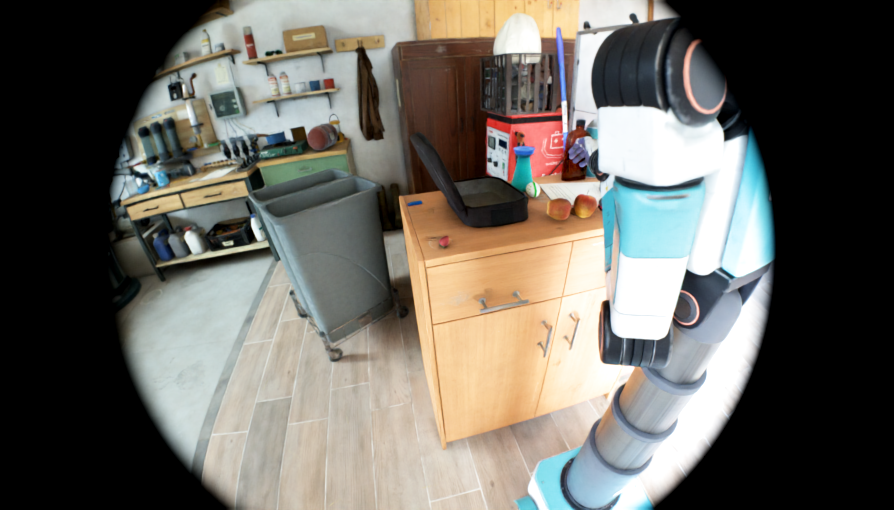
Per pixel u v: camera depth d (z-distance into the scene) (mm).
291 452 1149
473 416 1052
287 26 2150
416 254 683
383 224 2919
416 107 2179
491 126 1808
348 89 2509
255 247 2429
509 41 1417
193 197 2096
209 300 2101
